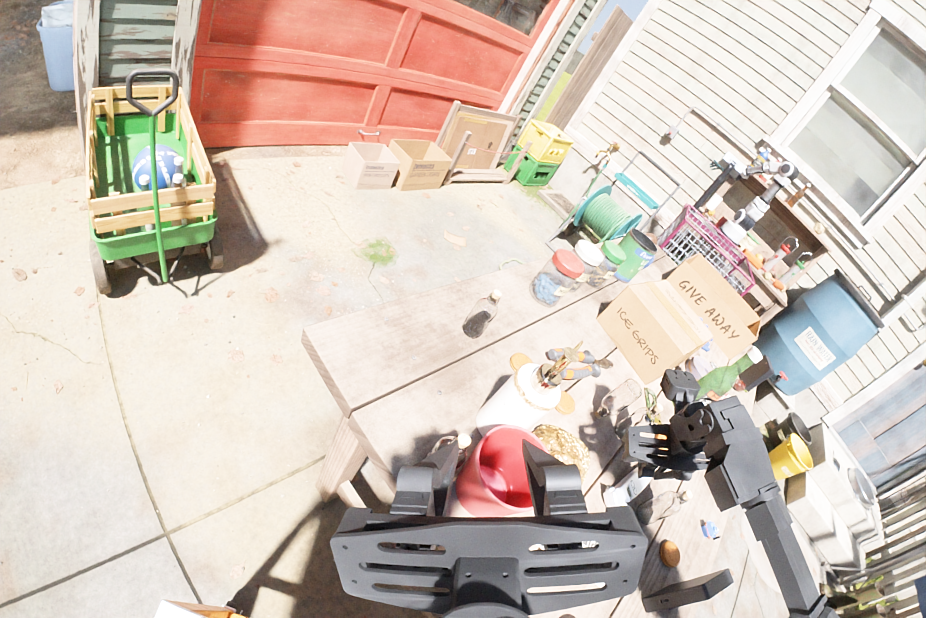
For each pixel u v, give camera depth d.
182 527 0.806
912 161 1.772
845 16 1.743
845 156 2.151
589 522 0.167
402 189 2.421
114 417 0.871
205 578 0.755
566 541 0.153
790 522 0.295
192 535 0.807
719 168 2.395
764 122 2.416
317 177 2.119
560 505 0.179
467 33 2.364
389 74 2.259
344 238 1.885
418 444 0.491
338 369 0.508
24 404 0.713
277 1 1.471
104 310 1.036
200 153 1.135
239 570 0.813
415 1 1.930
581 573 0.158
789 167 1.833
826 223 2.276
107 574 0.618
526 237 2.799
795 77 2.150
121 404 0.905
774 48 2.176
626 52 2.940
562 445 0.548
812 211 2.351
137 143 1.294
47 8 1.209
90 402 0.849
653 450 0.460
